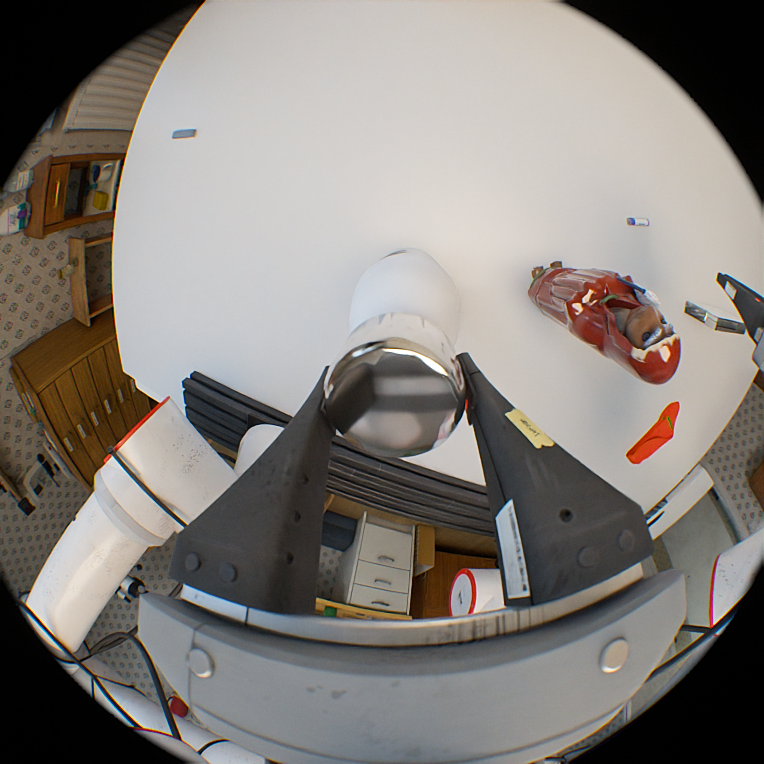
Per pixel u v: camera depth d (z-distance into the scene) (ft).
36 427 1.643
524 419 0.201
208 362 1.301
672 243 0.584
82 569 0.310
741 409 1.936
